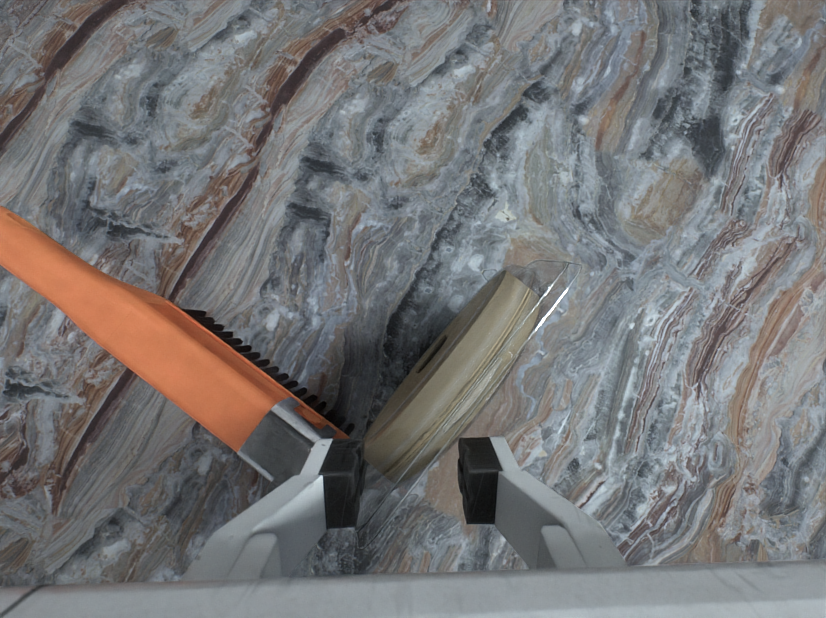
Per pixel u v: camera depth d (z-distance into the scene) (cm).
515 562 20.1
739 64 24.8
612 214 23.1
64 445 20.4
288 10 24.5
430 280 22.2
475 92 24.0
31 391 20.7
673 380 21.7
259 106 23.5
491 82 24.1
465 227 22.7
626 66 24.5
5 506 19.9
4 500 19.9
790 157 23.9
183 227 22.3
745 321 22.3
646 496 20.8
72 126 23.0
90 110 23.2
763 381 21.8
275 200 22.6
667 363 21.8
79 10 24.1
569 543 5.8
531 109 23.9
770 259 22.9
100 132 23.0
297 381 21.1
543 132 23.7
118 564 19.6
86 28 23.9
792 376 21.9
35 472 20.2
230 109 23.4
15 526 19.8
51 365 21.0
